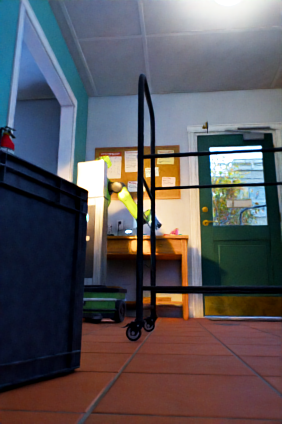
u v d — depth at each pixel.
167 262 3.904
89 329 2.034
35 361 0.704
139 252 1.526
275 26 3.332
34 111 4.531
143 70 3.986
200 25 3.332
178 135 4.265
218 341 1.460
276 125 4.165
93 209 2.856
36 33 2.795
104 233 2.833
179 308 3.760
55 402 0.559
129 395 0.605
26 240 0.716
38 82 4.219
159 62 3.851
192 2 3.077
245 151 1.572
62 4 3.103
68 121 3.758
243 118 4.242
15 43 2.405
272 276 3.781
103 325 2.388
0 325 0.638
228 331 1.969
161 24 3.324
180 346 1.282
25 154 4.392
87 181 2.955
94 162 2.979
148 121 4.348
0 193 0.669
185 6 3.120
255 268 3.811
